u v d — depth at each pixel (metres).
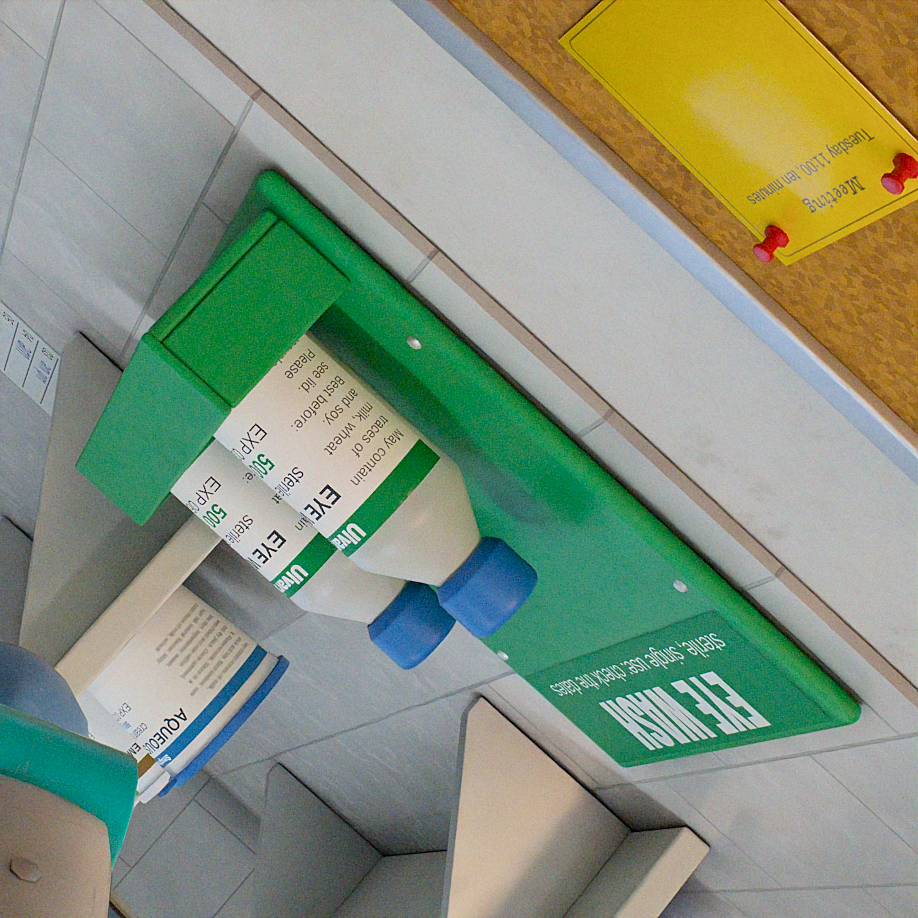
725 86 0.642
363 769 1.747
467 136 0.809
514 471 0.980
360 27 0.801
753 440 0.839
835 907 1.190
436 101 0.805
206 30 0.894
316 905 1.946
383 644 1.115
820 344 0.723
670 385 0.853
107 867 0.143
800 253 0.685
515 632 1.158
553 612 1.091
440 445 1.019
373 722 1.598
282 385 0.961
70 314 1.323
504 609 0.976
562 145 0.729
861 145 0.617
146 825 2.273
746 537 0.906
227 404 0.913
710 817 1.219
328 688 1.612
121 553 1.310
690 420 0.864
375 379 1.011
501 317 0.902
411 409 1.009
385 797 1.773
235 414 0.966
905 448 0.725
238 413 0.965
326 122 0.884
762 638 0.936
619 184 0.723
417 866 1.806
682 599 0.959
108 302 1.251
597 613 1.048
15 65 1.058
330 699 1.635
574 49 0.685
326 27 0.819
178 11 0.898
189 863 2.274
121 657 1.295
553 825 1.334
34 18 0.993
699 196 0.705
